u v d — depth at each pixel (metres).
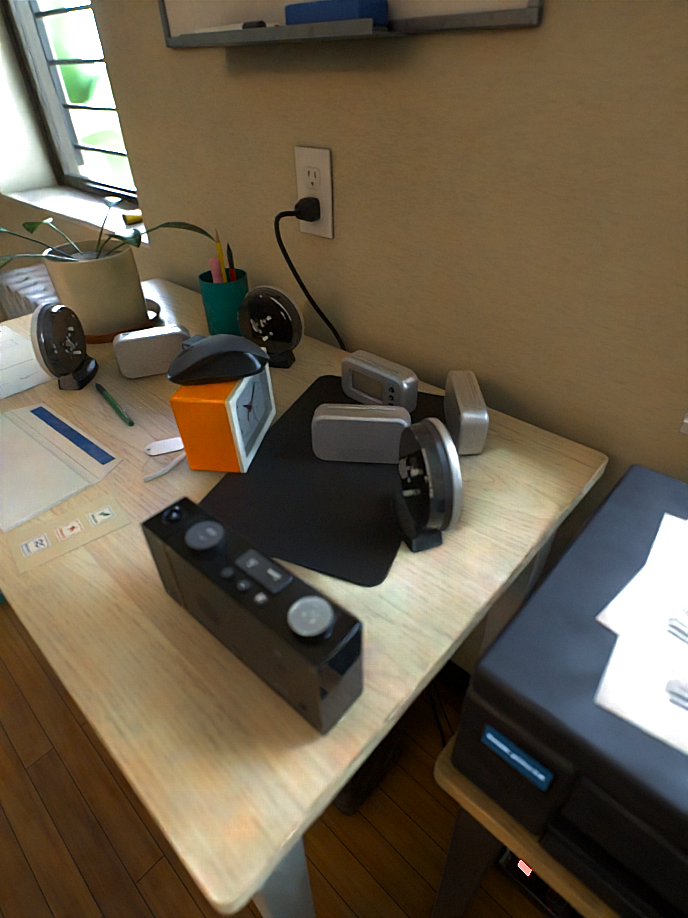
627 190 0.485
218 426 0.544
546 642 0.364
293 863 0.423
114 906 0.859
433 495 0.433
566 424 0.644
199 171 0.906
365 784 0.926
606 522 0.457
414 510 0.489
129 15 0.841
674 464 0.575
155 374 0.775
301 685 0.330
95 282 0.826
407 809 0.963
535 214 0.552
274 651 0.333
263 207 0.837
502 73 0.511
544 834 0.402
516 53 0.495
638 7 0.421
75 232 1.384
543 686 0.339
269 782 0.334
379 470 0.582
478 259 0.622
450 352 0.715
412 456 0.470
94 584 0.464
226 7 0.695
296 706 0.359
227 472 0.589
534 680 0.342
